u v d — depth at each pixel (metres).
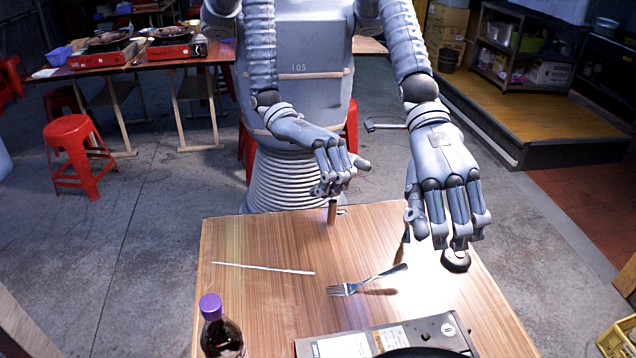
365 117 3.019
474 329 0.620
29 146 2.548
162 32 2.022
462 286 0.705
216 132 2.446
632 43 3.254
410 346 0.462
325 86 1.307
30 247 1.674
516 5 3.125
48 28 4.618
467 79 3.231
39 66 4.407
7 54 3.643
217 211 1.980
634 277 1.406
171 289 1.532
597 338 1.298
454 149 0.583
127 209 1.967
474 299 0.677
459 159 0.562
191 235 1.818
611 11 3.743
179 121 2.345
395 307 0.665
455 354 0.451
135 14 3.414
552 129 2.428
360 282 0.698
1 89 3.185
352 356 0.492
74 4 4.797
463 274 0.732
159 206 1.999
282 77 1.254
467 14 3.222
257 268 0.740
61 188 2.107
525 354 0.570
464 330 0.525
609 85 3.690
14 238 1.718
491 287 0.701
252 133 1.387
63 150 2.497
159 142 2.619
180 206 2.005
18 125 2.867
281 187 1.512
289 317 0.645
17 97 3.453
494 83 3.195
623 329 1.276
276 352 0.586
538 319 1.408
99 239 1.760
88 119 1.934
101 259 1.648
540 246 1.783
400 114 3.096
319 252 0.782
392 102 3.313
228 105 3.165
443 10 3.222
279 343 0.600
